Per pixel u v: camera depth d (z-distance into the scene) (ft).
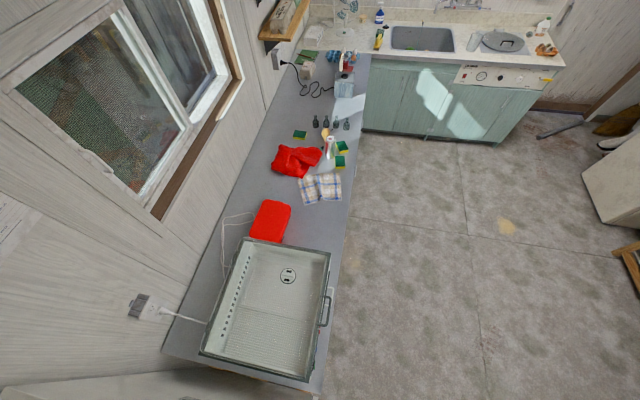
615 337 5.639
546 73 6.415
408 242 7.028
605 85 8.386
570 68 8.178
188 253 3.613
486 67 6.580
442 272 6.554
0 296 1.639
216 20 3.703
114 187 2.291
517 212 7.372
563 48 7.768
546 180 7.915
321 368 3.113
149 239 2.837
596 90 8.568
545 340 5.665
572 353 5.516
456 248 6.878
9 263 1.658
